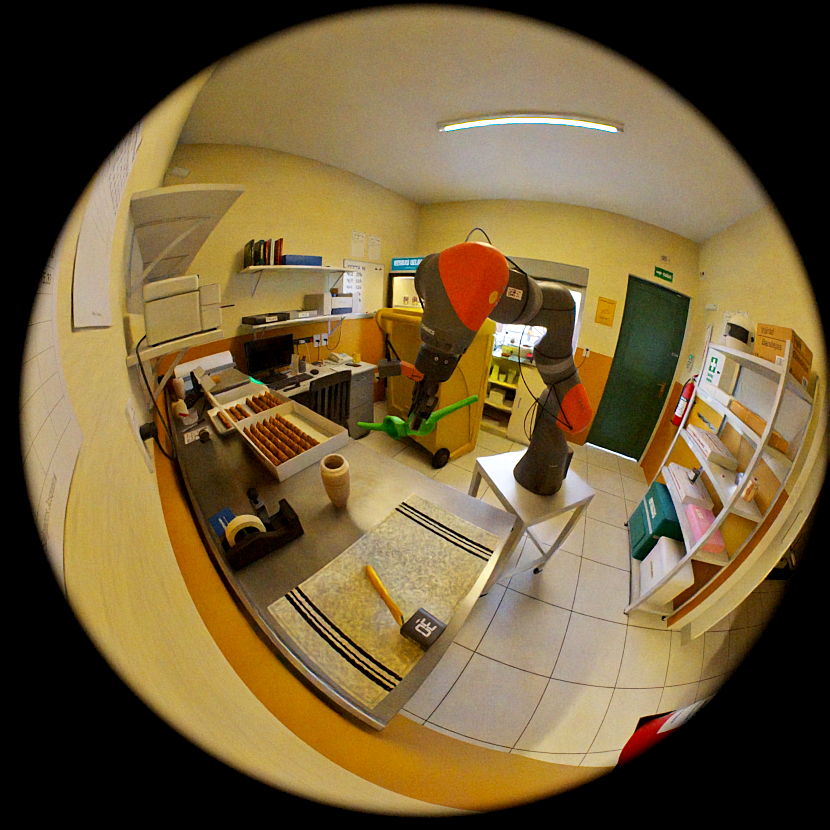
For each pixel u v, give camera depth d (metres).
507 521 0.626
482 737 0.364
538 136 0.856
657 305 1.758
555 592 1.105
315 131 0.887
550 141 0.869
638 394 2.203
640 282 1.784
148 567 0.085
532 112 0.614
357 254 2.241
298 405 1.044
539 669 0.680
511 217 2.208
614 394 2.385
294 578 0.412
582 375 2.445
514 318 0.501
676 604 0.668
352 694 0.212
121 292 0.178
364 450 0.881
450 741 0.290
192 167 0.549
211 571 0.300
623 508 1.704
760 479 0.382
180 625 0.072
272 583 0.386
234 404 1.062
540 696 0.530
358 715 0.159
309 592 0.389
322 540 0.521
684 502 0.878
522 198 2.007
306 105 0.560
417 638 0.298
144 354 0.257
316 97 0.507
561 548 1.408
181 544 0.221
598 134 0.577
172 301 0.291
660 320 1.793
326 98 0.542
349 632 0.328
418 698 0.587
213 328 0.407
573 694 0.483
